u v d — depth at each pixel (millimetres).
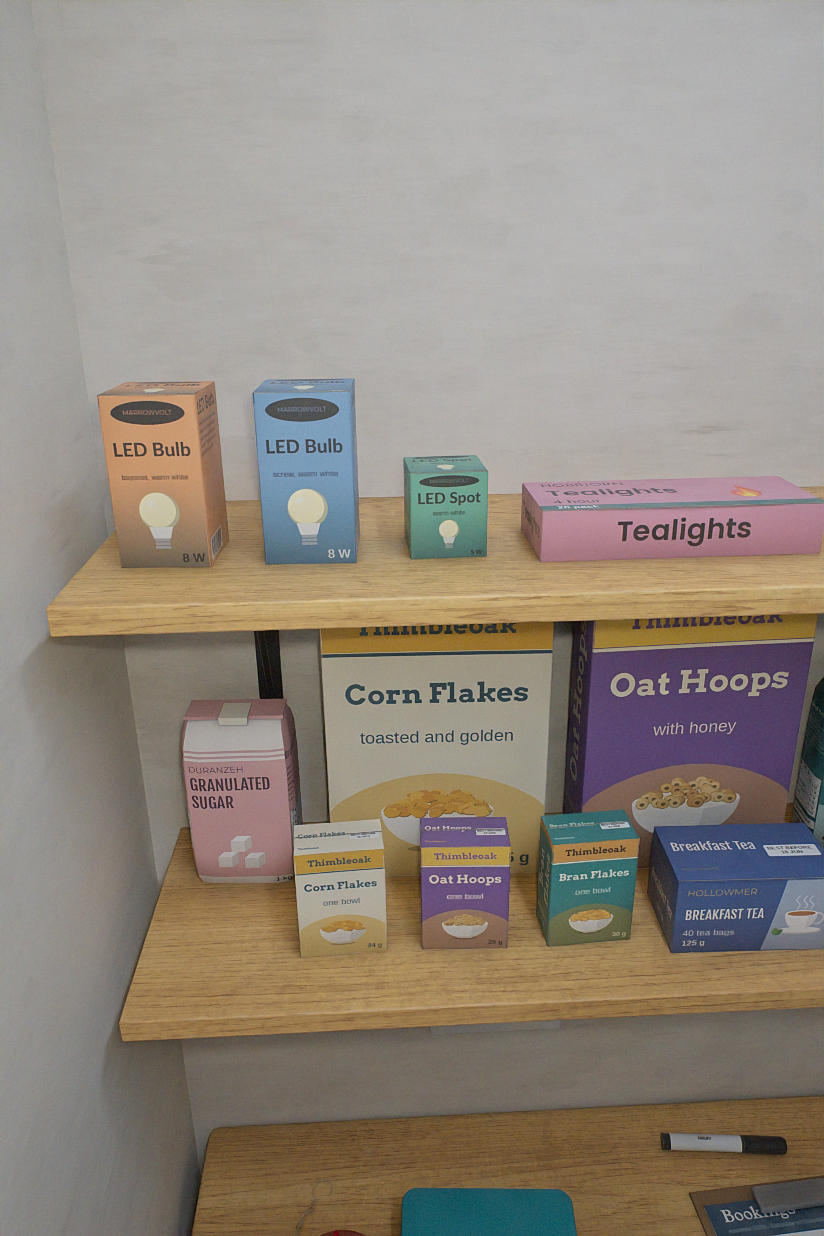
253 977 717
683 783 807
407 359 749
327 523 612
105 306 722
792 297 746
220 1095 1048
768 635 759
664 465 794
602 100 685
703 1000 698
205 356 740
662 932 759
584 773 793
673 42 674
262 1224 951
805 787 851
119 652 817
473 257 722
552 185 706
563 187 707
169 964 732
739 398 775
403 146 690
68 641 683
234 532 694
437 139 690
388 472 784
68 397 699
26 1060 580
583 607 570
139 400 576
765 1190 964
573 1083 1069
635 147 699
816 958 729
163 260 712
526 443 781
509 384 761
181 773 886
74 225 699
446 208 708
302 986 708
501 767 789
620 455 789
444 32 664
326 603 560
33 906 599
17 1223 558
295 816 807
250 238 709
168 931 767
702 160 704
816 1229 935
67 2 645
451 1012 690
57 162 683
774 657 767
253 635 835
